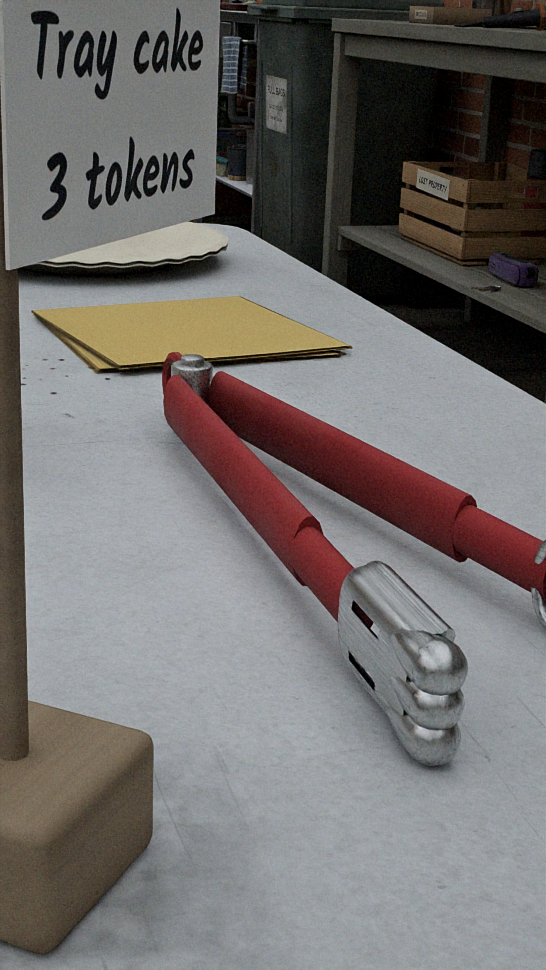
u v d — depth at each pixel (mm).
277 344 644
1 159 210
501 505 460
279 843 270
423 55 3206
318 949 240
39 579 386
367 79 3978
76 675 333
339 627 336
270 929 245
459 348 3783
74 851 235
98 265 769
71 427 522
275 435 473
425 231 3498
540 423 553
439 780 294
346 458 437
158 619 365
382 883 259
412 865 265
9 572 234
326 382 600
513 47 2741
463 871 264
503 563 375
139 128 245
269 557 408
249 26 4648
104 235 240
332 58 3925
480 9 3298
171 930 244
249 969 235
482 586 394
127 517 435
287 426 466
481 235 3497
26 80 210
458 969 237
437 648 289
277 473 481
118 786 247
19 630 239
